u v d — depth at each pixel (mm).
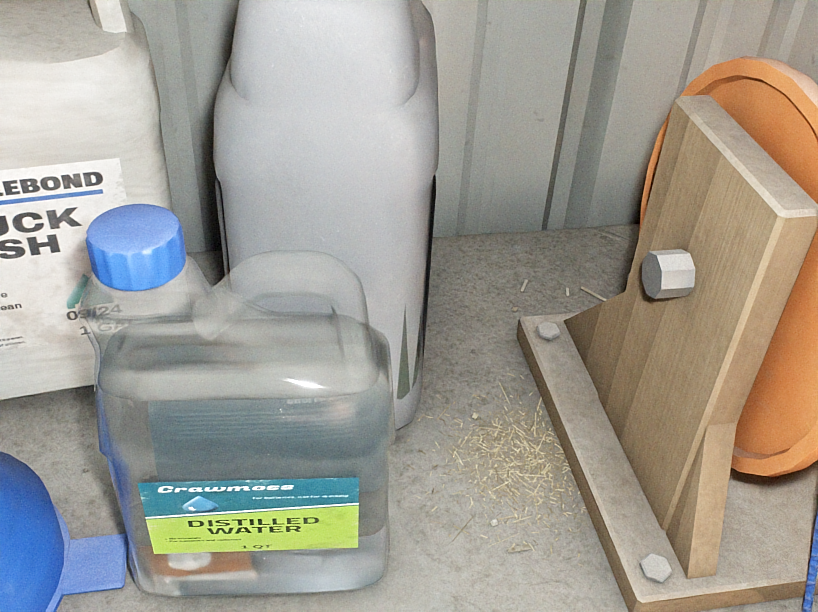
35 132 419
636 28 645
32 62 408
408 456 504
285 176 396
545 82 661
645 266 404
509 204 727
